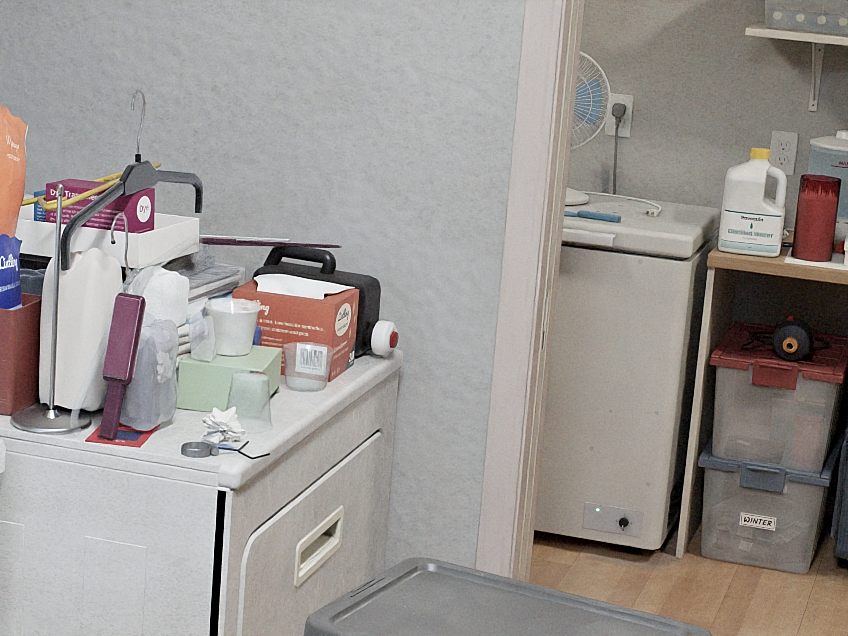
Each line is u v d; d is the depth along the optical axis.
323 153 3.345
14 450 2.714
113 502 2.686
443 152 3.285
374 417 3.223
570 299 5.033
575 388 5.075
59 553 2.725
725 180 4.997
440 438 3.384
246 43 3.345
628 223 5.023
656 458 5.050
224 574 2.660
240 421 2.832
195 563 2.669
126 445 2.677
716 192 5.469
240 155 3.387
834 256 5.079
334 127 3.330
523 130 3.224
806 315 5.465
